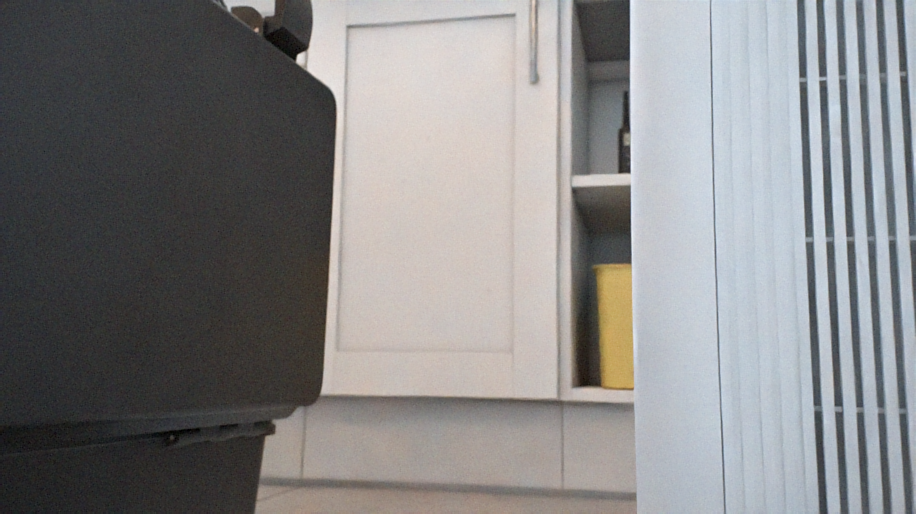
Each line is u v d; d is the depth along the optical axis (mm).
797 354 289
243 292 589
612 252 1819
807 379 286
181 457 594
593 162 1858
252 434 654
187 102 531
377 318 1388
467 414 1391
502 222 1370
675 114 312
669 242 307
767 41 306
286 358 646
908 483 289
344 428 1430
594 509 1225
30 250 410
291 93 660
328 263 717
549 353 1315
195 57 540
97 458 503
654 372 306
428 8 1445
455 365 1342
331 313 1397
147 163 493
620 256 1814
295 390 659
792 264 293
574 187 1388
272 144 630
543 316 1325
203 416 572
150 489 563
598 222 1703
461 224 1384
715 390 292
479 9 1426
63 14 433
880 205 290
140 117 488
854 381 297
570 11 1414
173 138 517
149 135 495
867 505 291
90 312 447
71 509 495
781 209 296
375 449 1413
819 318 288
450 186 1397
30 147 411
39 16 418
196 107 540
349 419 1430
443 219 1391
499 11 1418
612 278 1366
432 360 1351
